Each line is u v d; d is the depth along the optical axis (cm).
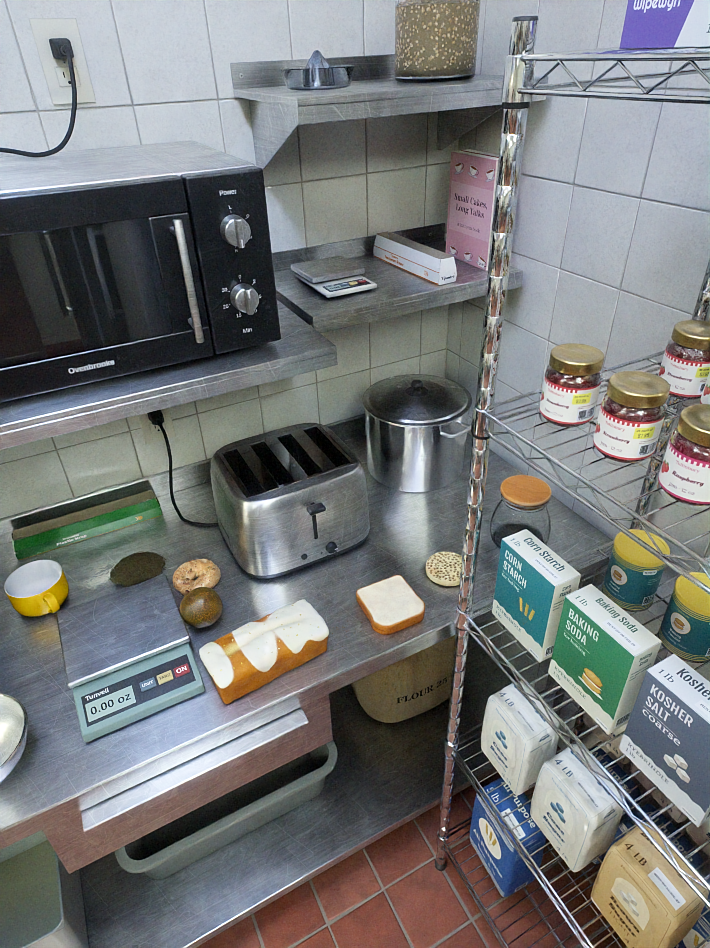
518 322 141.4
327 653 109.8
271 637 103.3
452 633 117.0
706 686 75.0
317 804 157.7
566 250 122.9
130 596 115.4
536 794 112.5
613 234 112.2
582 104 110.4
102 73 105.9
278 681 105.3
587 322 123.3
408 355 165.8
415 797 158.3
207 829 139.3
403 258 132.6
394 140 134.9
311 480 120.6
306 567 127.9
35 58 101.1
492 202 123.8
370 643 111.2
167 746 96.4
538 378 140.8
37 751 96.7
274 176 127.0
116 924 138.4
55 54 99.1
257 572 123.7
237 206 87.5
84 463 138.6
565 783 104.3
